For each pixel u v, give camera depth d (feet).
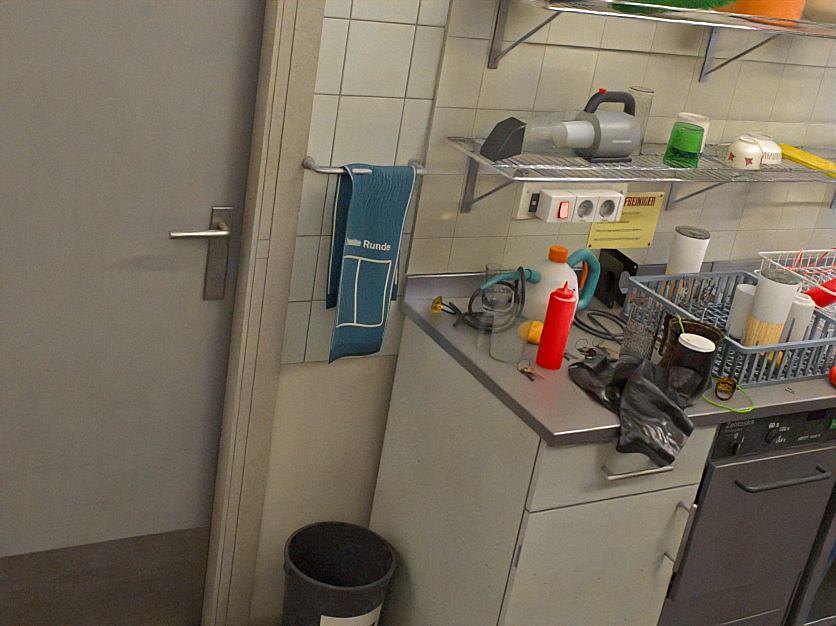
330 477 8.752
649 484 7.480
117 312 7.503
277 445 8.371
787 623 9.257
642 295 9.241
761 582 8.814
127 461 8.031
